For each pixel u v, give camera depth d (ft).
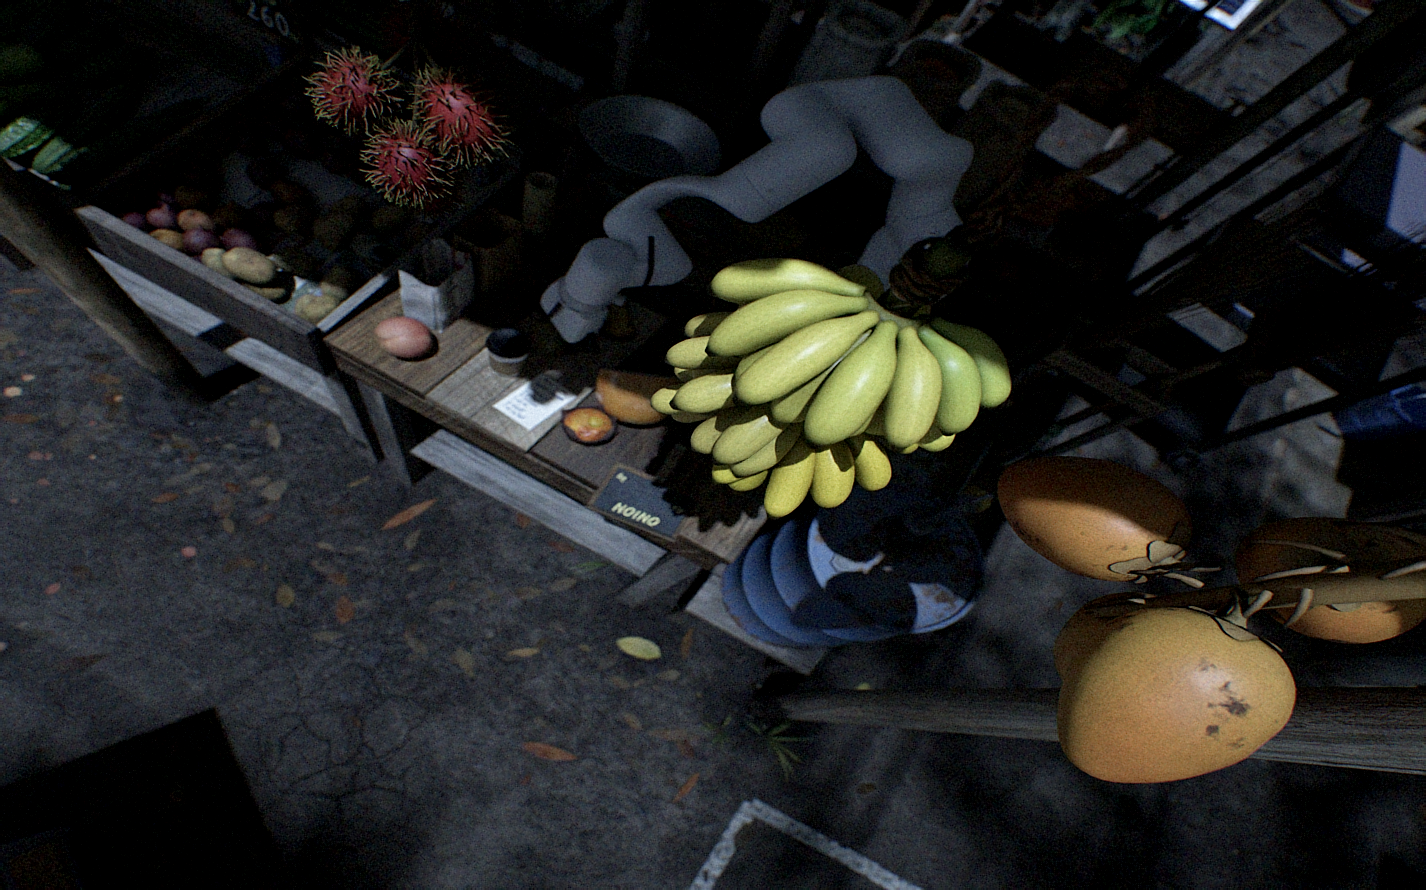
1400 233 5.487
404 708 5.261
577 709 5.562
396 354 3.526
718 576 5.517
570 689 5.623
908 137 2.689
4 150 3.843
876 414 1.390
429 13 1.403
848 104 2.827
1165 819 6.423
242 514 5.583
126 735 4.768
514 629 5.722
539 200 3.951
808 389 1.378
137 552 5.275
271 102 4.205
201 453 5.712
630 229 3.006
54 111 3.936
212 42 4.347
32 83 3.934
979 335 1.346
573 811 5.238
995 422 8.095
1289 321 3.879
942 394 1.335
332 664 5.271
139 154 3.976
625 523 3.562
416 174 1.479
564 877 5.035
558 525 5.344
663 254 3.007
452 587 5.740
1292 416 7.092
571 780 5.328
